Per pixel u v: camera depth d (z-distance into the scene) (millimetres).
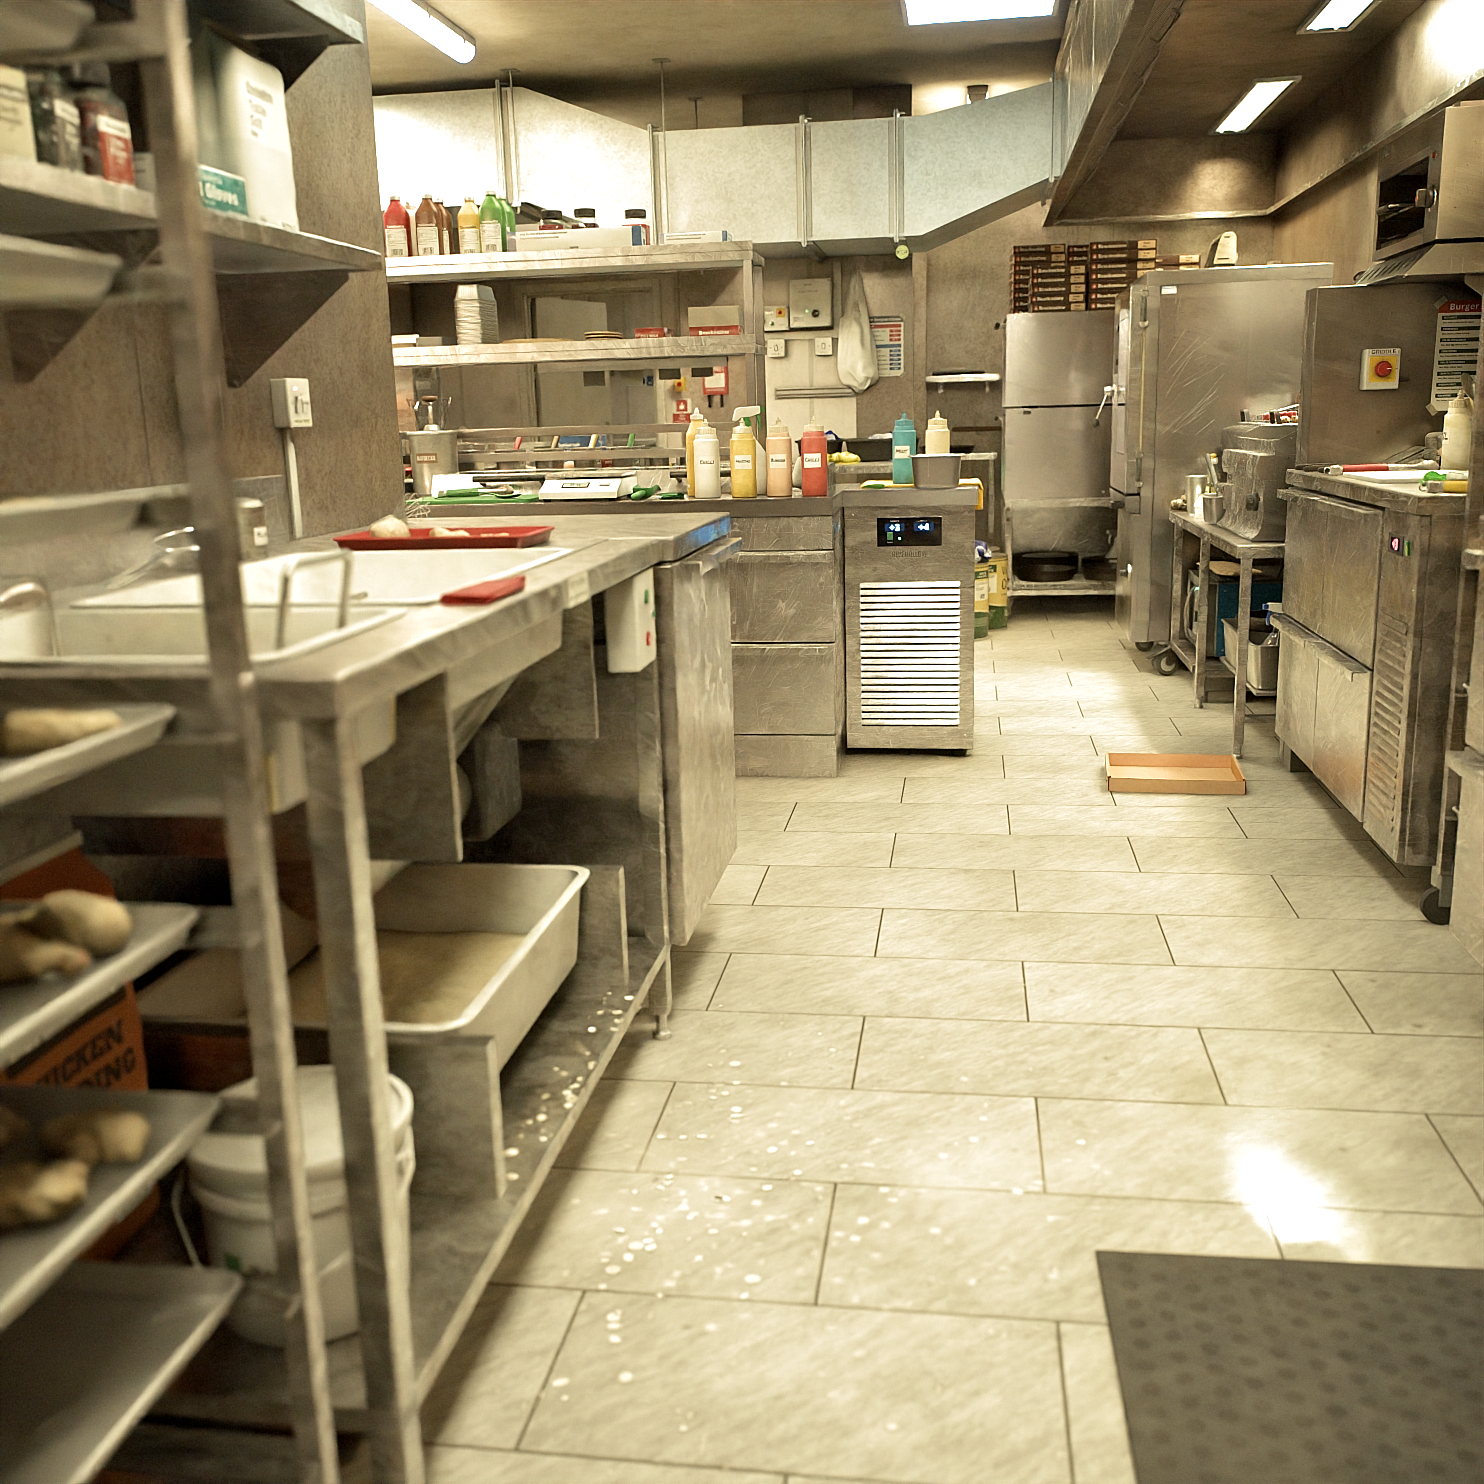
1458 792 3062
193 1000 1974
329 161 2795
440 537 2299
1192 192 7763
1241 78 6335
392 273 4984
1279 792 4131
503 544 2294
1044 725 5083
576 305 11113
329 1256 1460
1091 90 4734
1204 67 6104
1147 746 4728
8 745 1062
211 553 1104
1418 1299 1792
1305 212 7028
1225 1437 1564
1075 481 7313
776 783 4399
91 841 1756
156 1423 1645
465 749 2256
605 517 2993
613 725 2552
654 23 5843
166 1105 1207
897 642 4570
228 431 2420
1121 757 4472
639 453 5007
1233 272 5613
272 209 2196
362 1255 1341
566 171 6662
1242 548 4365
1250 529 4541
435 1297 1553
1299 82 6451
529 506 4302
